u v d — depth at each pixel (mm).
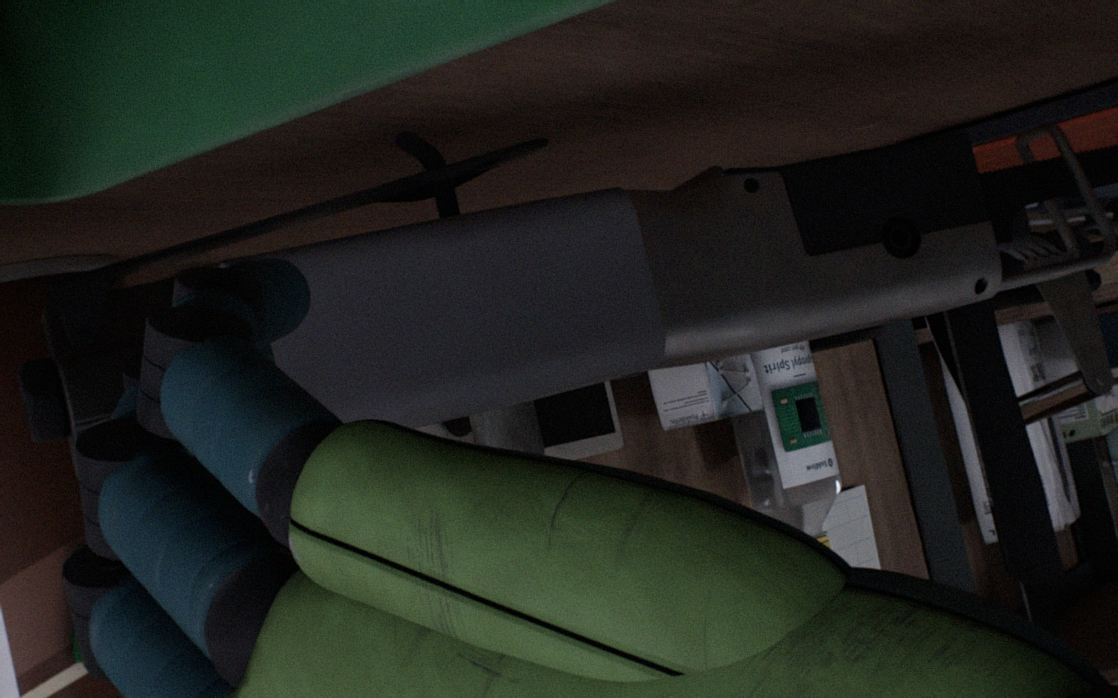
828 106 486
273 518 208
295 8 204
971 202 405
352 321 359
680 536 188
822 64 422
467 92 363
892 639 178
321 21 202
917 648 177
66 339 352
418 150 387
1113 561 2103
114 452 249
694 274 383
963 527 1757
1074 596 2008
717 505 192
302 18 203
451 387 364
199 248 372
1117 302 1973
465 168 379
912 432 1638
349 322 359
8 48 220
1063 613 1949
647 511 191
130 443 251
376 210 488
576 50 347
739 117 471
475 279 368
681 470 1259
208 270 261
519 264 371
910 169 401
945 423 1781
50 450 438
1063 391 1152
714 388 1149
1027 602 1054
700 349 386
